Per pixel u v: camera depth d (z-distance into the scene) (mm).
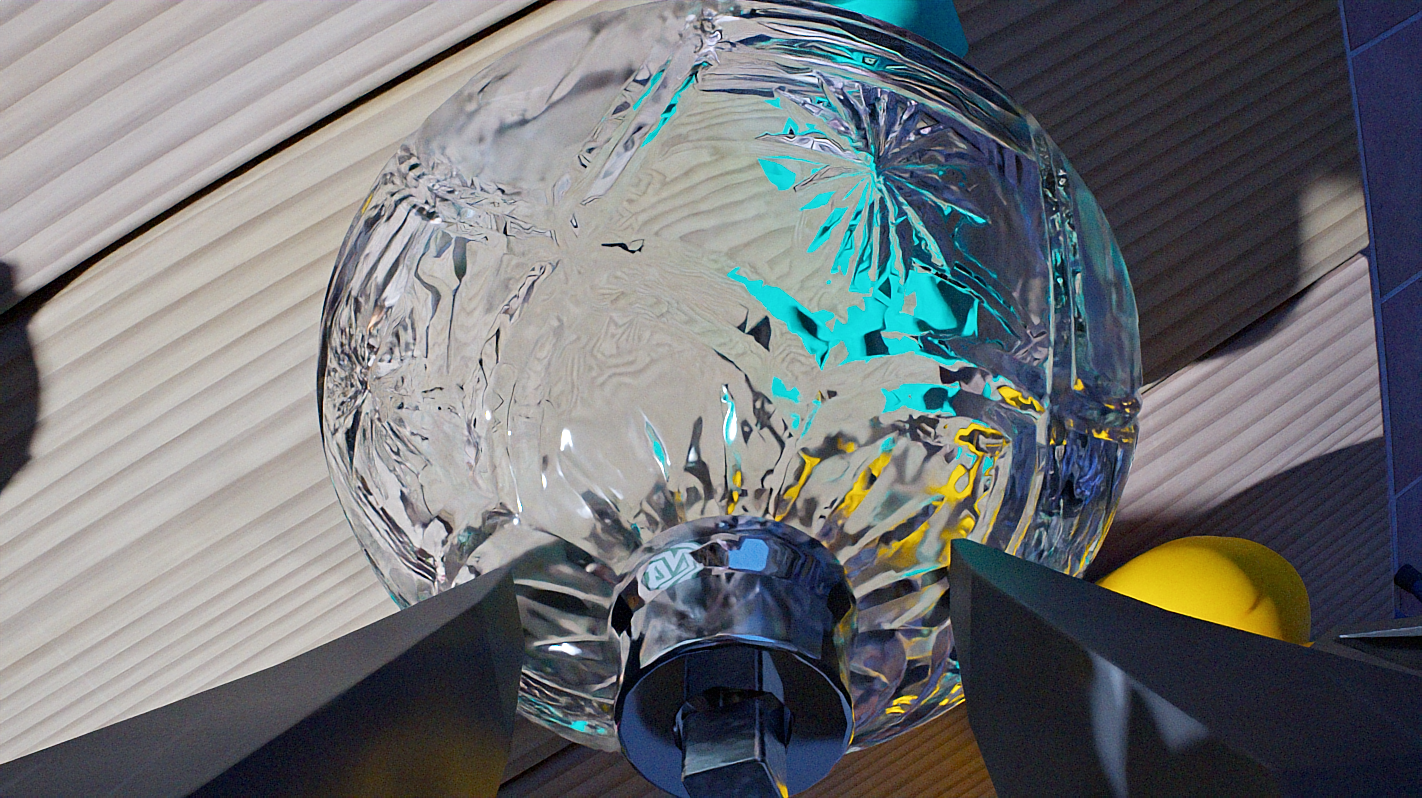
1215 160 309
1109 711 96
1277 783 70
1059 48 278
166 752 88
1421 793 67
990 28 270
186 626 263
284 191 232
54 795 80
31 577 245
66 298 225
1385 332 1694
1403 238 1627
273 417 250
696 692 125
